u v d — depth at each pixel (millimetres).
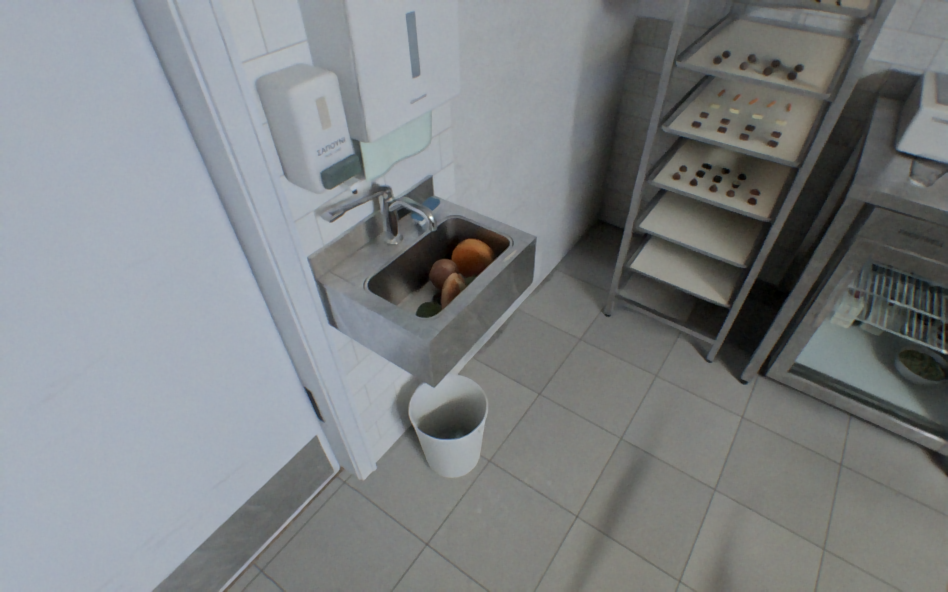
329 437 1511
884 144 1399
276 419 1271
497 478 1628
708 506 1558
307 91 758
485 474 1638
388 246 1144
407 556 1456
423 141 1099
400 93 895
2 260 664
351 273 1078
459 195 1417
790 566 1430
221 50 706
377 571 1427
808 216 2023
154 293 863
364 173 1065
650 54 2008
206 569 1280
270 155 837
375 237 1168
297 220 966
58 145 664
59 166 675
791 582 1399
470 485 1611
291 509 1494
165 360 935
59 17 610
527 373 1932
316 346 1150
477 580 1410
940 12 1448
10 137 619
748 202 1560
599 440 1726
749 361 1812
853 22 1585
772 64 1368
